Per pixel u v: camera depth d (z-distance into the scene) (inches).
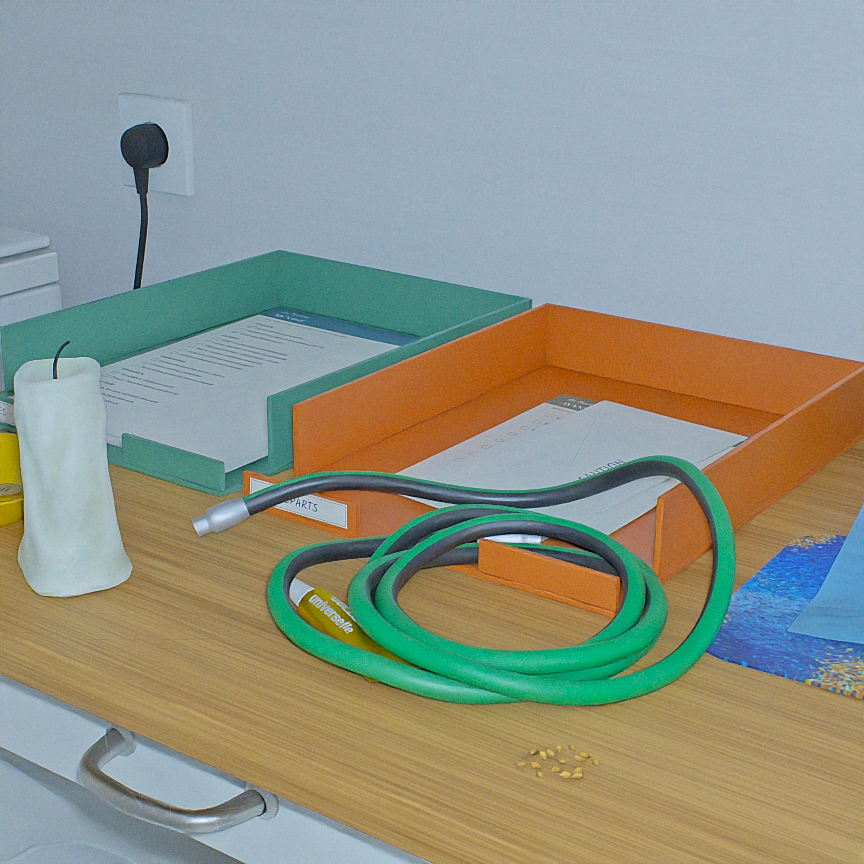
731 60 43.26
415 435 41.41
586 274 47.72
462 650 29.13
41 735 34.95
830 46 41.57
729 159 44.05
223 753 28.38
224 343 48.32
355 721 28.30
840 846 24.94
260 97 53.36
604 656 29.15
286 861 31.24
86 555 32.78
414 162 50.35
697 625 30.41
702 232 45.12
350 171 51.95
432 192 50.25
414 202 50.76
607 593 32.01
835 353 43.73
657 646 31.04
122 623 31.75
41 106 59.73
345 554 33.72
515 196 48.47
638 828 25.33
